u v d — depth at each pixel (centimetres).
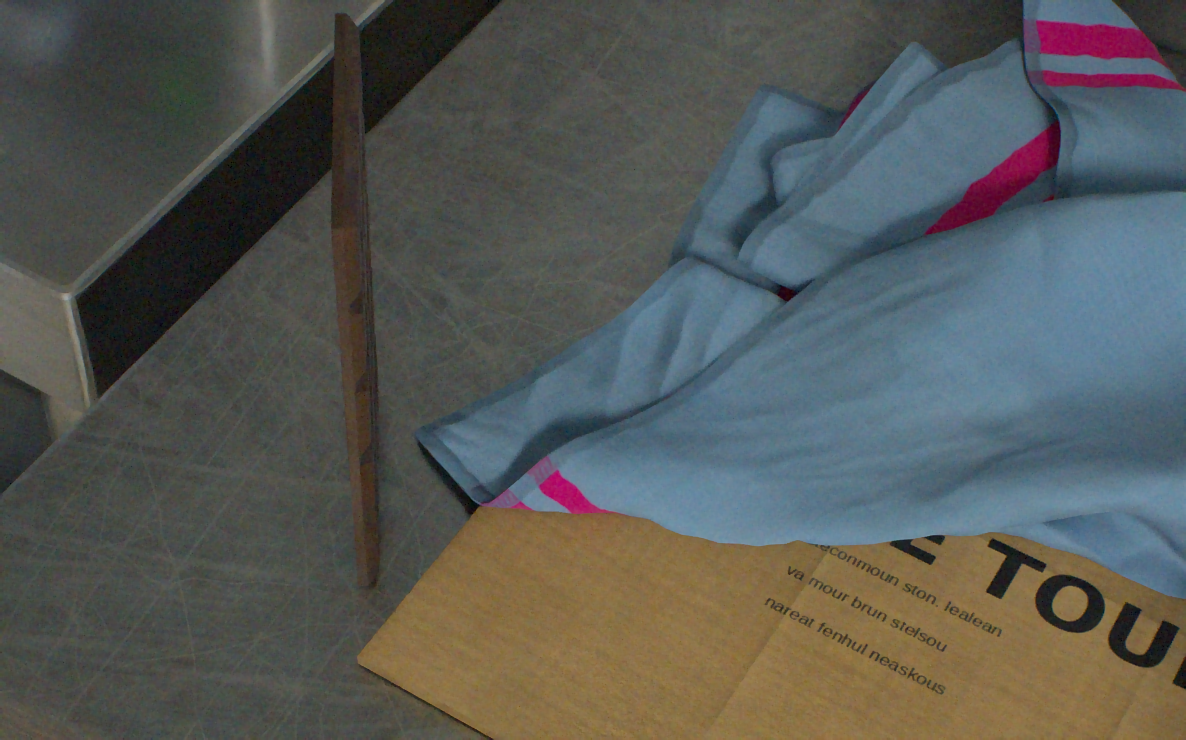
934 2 65.0
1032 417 50.6
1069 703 48.0
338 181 41.3
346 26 44.4
